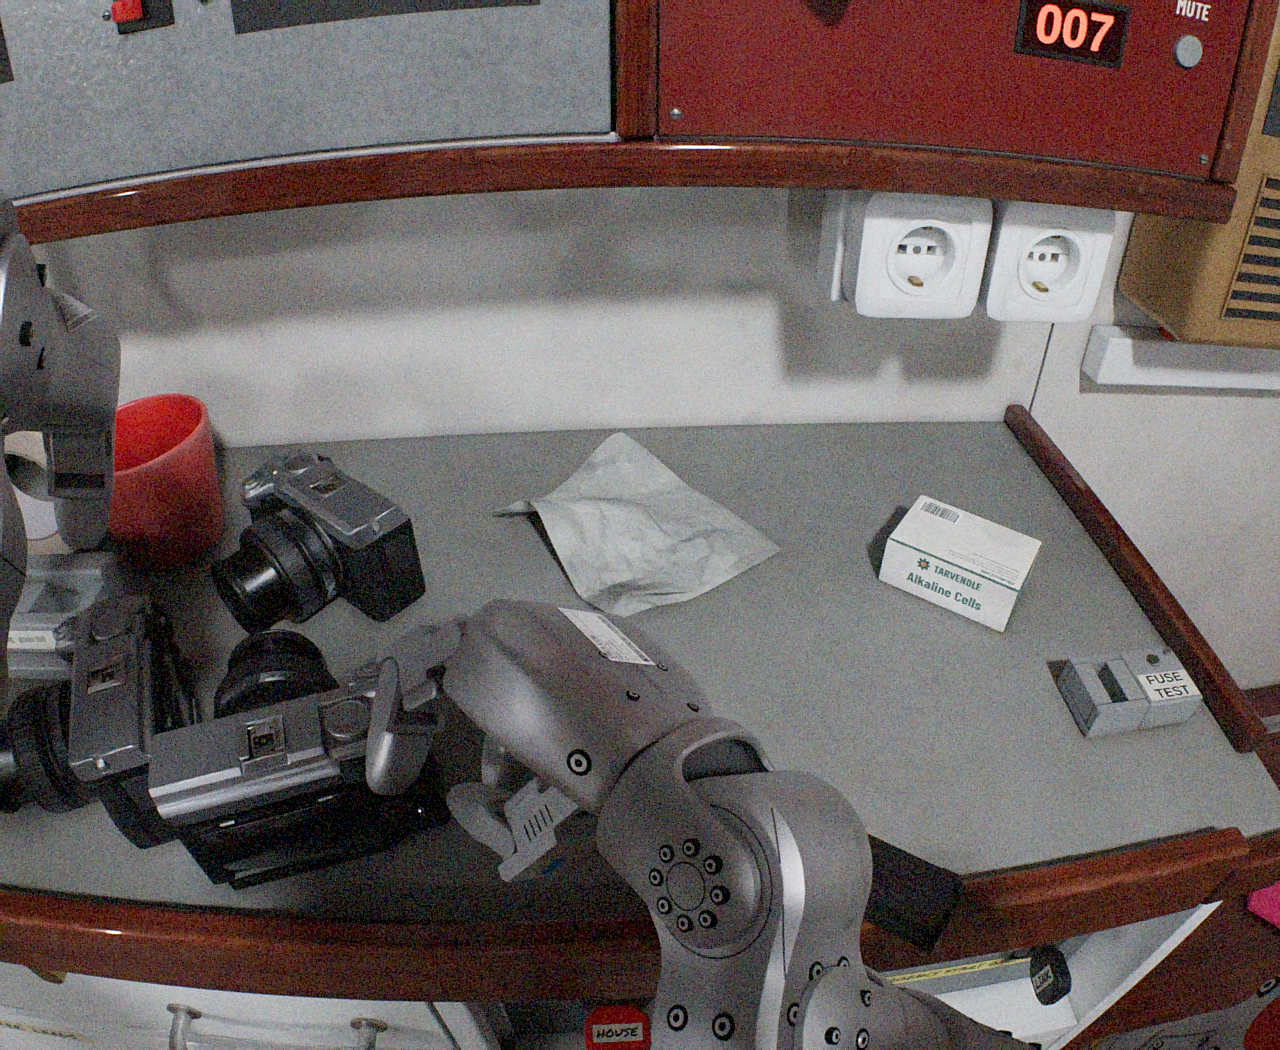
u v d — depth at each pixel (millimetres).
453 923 322
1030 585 528
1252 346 551
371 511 464
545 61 355
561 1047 550
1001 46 359
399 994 339
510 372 646
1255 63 356
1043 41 355
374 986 333
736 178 390
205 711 433
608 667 260
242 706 354
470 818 299
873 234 445
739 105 375
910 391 683
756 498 606
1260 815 372
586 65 358
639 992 348
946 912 306
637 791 221
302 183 371
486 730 256
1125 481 762
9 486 137
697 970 203
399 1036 426
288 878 353
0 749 331
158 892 339
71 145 347
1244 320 530
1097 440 728
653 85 363
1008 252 455
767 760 253
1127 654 442
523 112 369
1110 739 422
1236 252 498
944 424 698
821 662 475
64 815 367
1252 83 363
